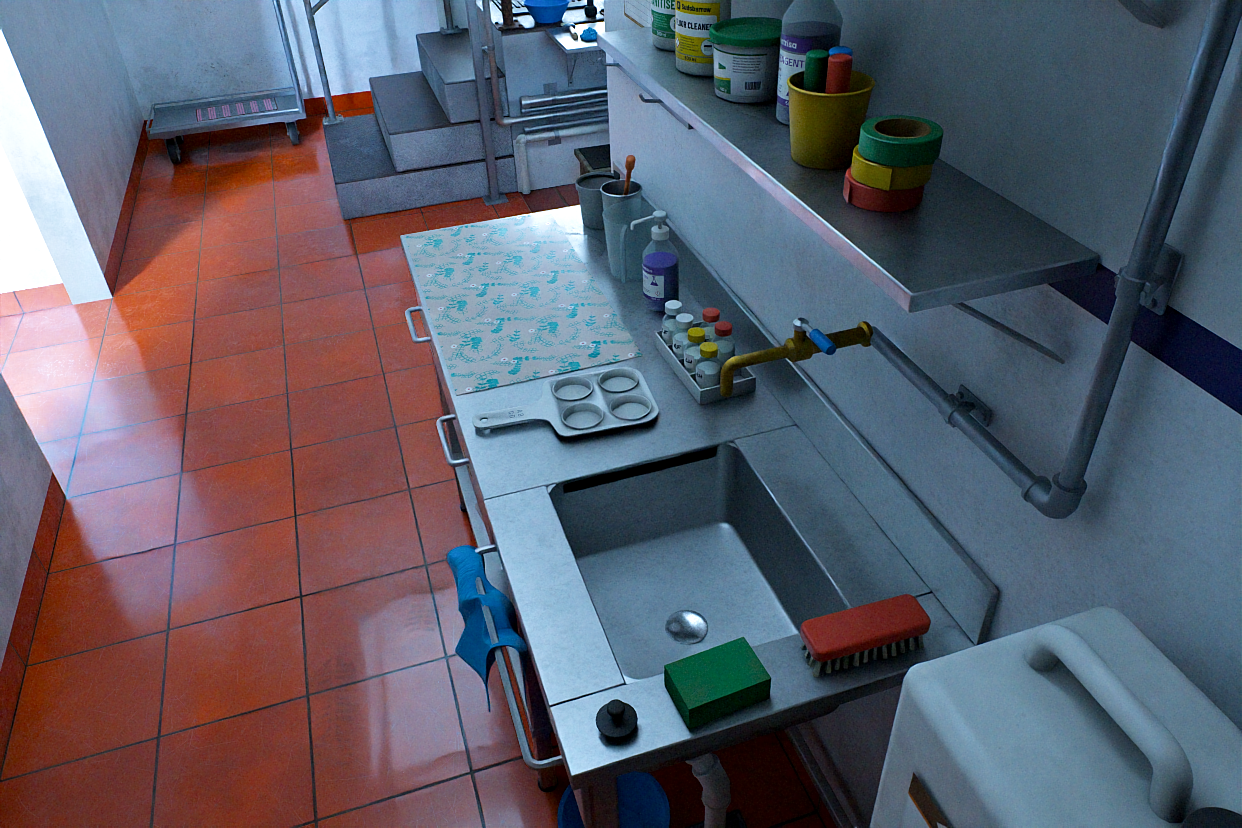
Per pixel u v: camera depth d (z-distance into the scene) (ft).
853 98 3.223
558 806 6.381
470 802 6.428
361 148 14.955
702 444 5.014
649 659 4.608
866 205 3.099
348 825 6.323
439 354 5.831
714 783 5.314
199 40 16.893
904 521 4.214
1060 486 2.997
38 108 11.137
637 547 5.237
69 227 11.822
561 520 4.961
